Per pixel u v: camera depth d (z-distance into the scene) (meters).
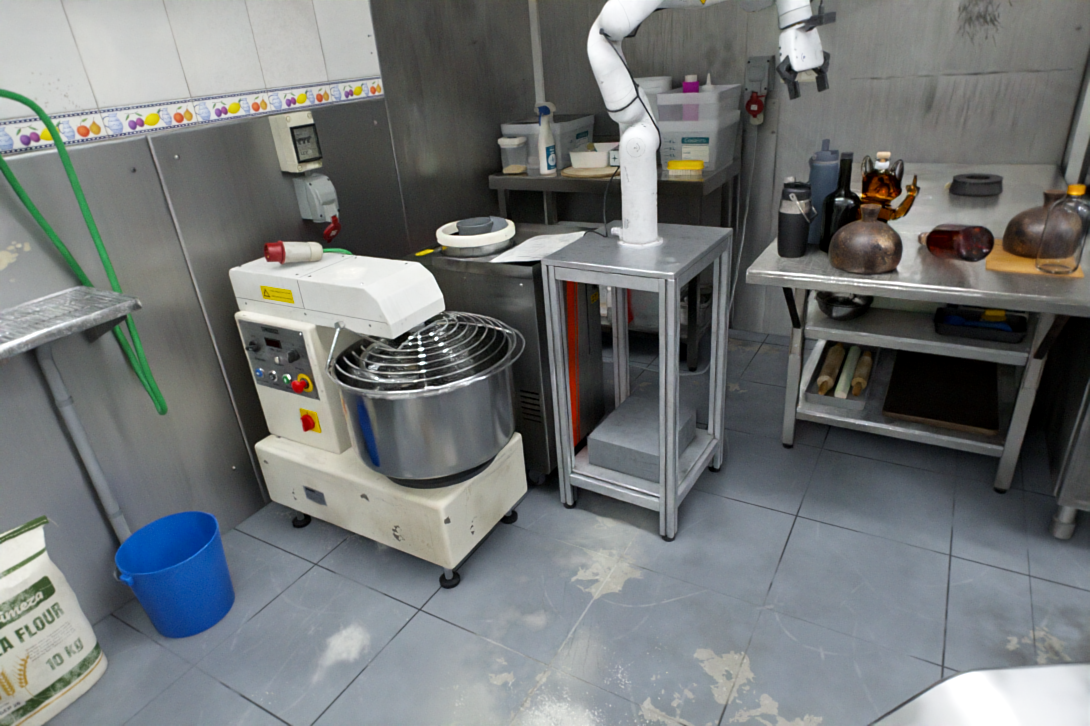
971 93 2.479
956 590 1.745
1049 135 2.416
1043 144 2.435
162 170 1.831
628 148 1.725
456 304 2.068
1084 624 1.620
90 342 1.740
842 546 1.922
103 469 1.824
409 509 1.794
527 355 2.008
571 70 3.219
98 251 1.595
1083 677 0.434
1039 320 1.820
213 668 1.706
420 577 1.943
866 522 2.005
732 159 2.942
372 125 2.455
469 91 2.898
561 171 2.955
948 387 2.311
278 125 2.069
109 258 1.751
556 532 2.074
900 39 2.520
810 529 1.997
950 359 2.488
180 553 1.932
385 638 1.749
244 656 1.733
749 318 3.286
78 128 1.641
